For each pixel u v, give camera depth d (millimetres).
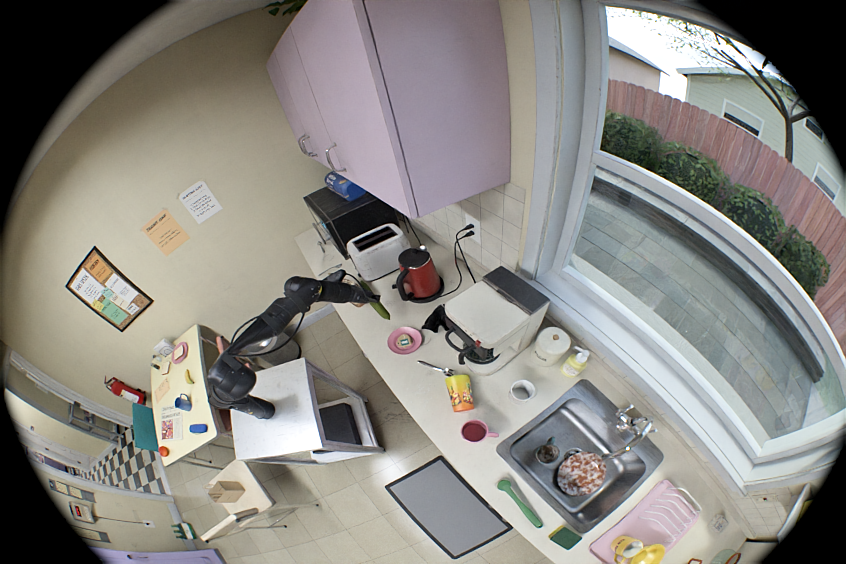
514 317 694
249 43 514
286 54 449
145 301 1140
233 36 417
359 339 1077
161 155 710
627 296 810
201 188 1012
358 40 240
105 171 490
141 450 1510
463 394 821
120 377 1208
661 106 1930
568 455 825
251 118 905
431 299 1131
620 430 701
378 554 1092
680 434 580
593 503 647
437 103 406
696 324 1726
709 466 457
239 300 1688
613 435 722
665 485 525
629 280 2127
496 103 460
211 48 407
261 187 1253
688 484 490
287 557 1025
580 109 407
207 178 999
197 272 1330
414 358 997
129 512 571
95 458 1152
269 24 463
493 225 903
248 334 533
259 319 557
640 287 2063
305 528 1213
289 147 1172
